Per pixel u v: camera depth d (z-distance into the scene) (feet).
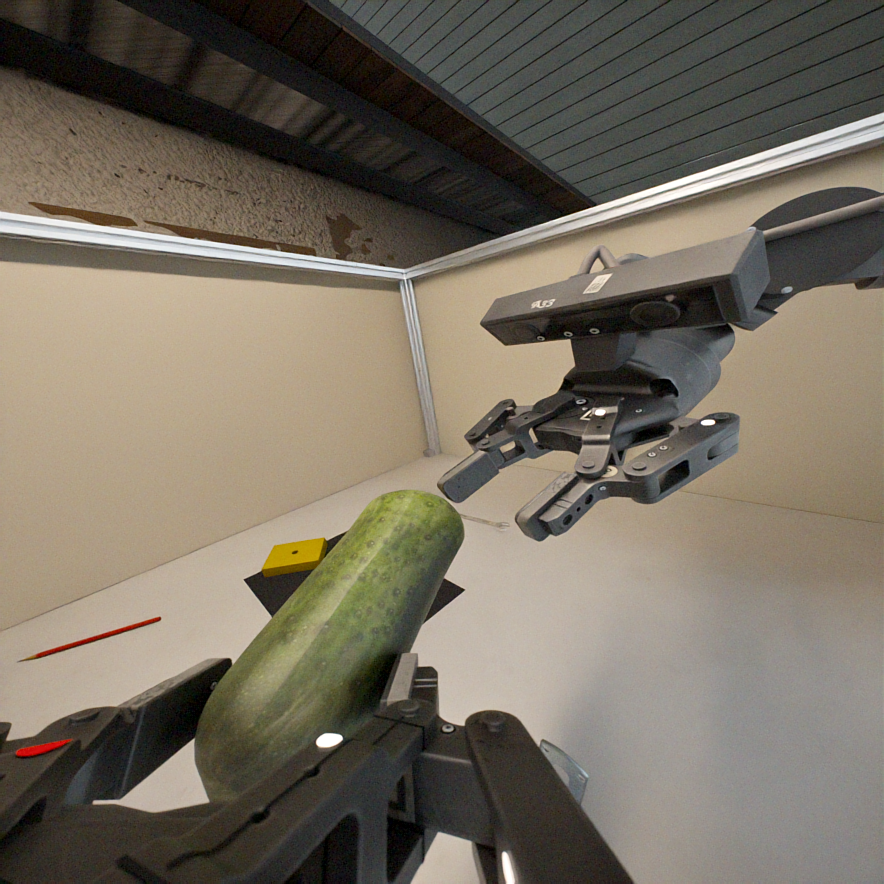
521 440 0.646
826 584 1.393
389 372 3.026
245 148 2.737
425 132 3.587
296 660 0.327
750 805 0.779
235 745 0.275
